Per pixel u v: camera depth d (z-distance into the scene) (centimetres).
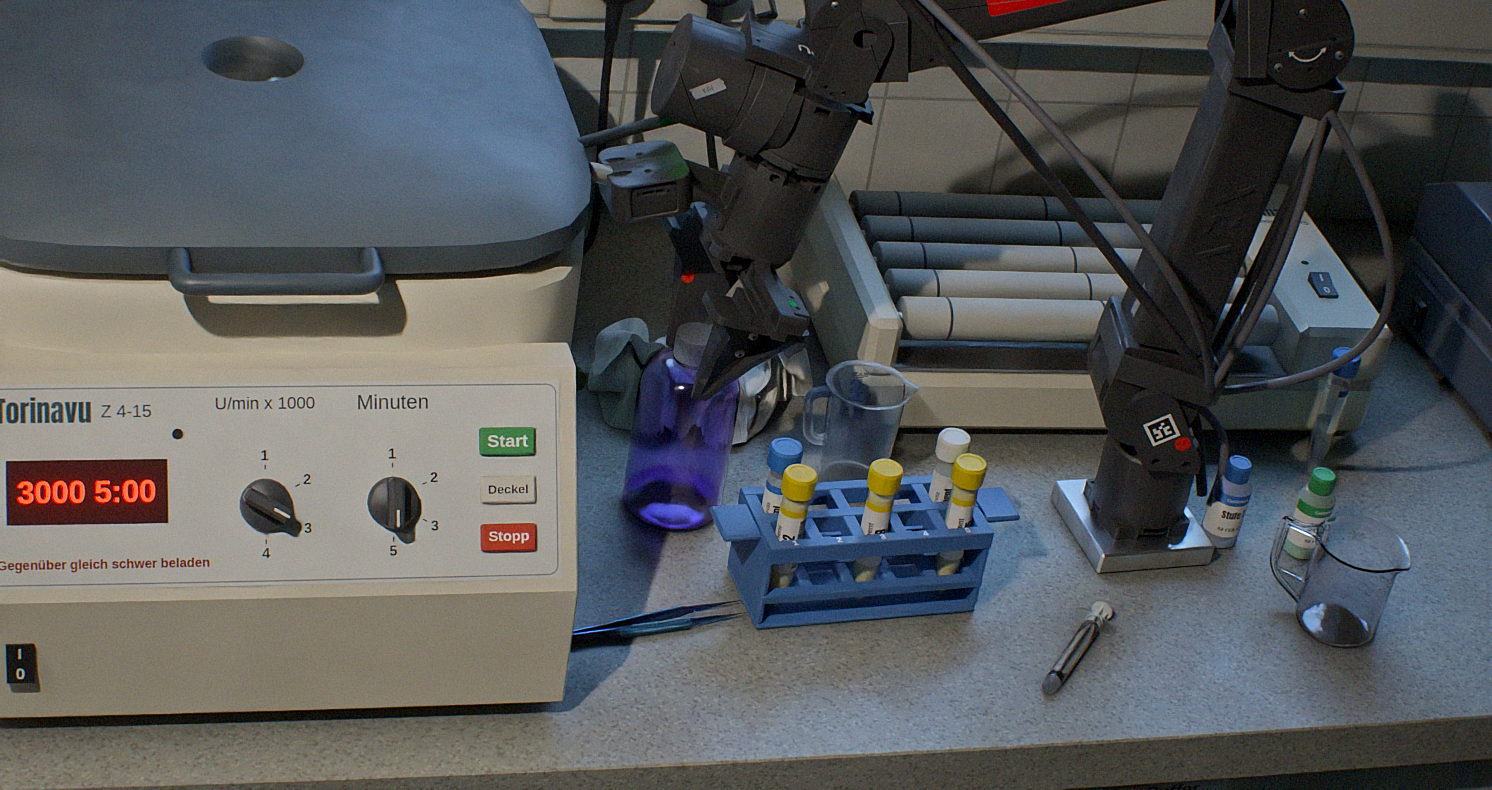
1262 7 142.6
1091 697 153.6
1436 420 185.9
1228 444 179.2
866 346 169.1
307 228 134.2
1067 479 172.7
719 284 159.4
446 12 156.6
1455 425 185.7
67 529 132.8
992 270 178.2
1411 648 162.1
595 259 188.0
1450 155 209.3
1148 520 164.3
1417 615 165.2
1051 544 166.2
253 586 135.4
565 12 176.9
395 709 144.0
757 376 173.0
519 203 138.6
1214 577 165.6
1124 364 157.1
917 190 199.6
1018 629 158.2
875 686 151.7
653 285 186.1
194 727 140.2
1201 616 161.9
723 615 154.5
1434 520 174.8
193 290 129.9
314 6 154.5
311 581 136.2
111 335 134.3
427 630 139.3
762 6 148.2
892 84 193.6
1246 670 157.9
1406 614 165.1
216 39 148.8
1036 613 159.8
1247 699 155.5
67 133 137.5
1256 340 177.0
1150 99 199.6
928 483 159.2
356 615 137.6
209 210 133.3
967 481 153.8
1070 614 160.2
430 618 138.8
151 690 137.4
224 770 137.7
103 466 133.3
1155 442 159.4
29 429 132.4
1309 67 145.1
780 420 173.8
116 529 133.5
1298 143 205.2
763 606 153.7
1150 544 165.0
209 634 136.1
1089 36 188.5
